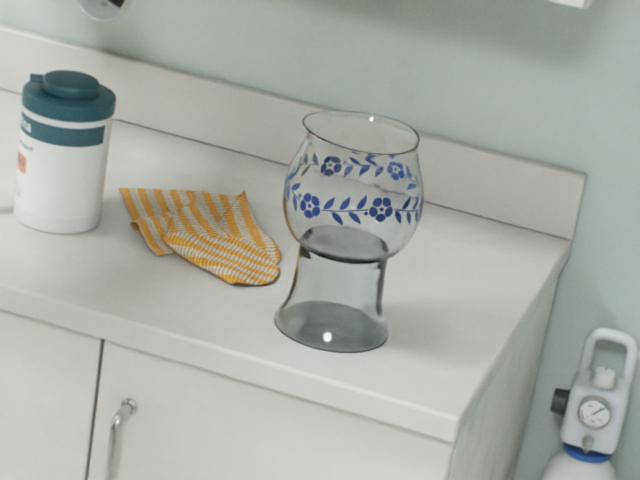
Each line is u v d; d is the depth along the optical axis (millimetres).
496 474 2396
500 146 2467
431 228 2424
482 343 2130
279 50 2522
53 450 2166
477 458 2193
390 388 1994
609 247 2464
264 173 2513
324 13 2484
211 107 2558
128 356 2091
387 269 2281
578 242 2476
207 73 2568
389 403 1976
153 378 2090
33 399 2151
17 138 2493
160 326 2046
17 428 2172
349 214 1975
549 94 2422
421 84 2473
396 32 2461
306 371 2000
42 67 2622
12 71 2639
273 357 2019
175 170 2474
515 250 2399
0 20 2644
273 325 2091
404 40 2461
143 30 2578
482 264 2340
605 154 2424
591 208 2455
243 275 2178
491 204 2474
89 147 2194
